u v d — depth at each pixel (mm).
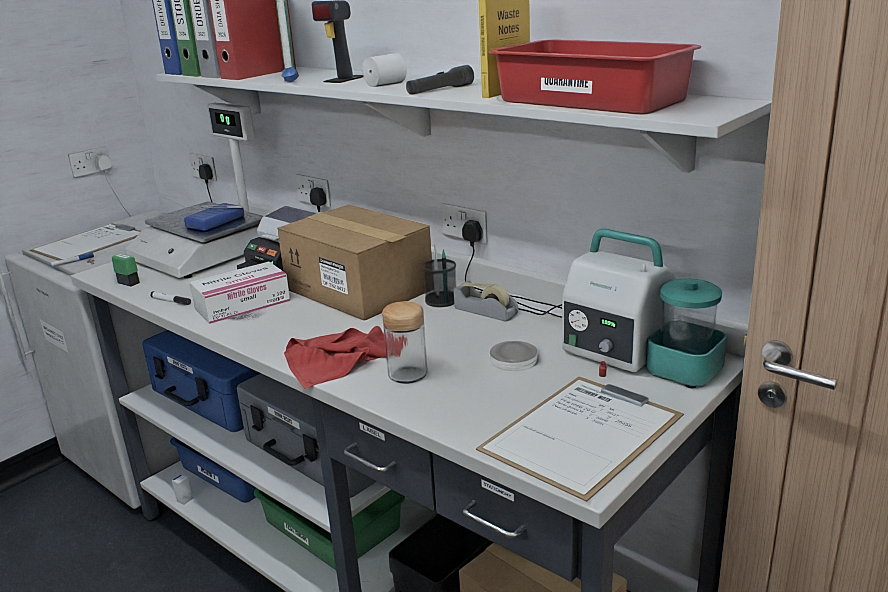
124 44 2856
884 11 1152
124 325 2472
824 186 1296
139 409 2381
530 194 1896
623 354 1579
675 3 1512
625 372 1605
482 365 1665
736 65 1476
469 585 1788
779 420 1481
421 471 1507
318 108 2296
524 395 1544
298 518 2363
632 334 1549
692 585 1970
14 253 2679
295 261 2027
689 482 1871
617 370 1614
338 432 1653
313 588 2099
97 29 2770
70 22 2695
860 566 1477
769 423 1497
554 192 1848
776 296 1404
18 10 2561
